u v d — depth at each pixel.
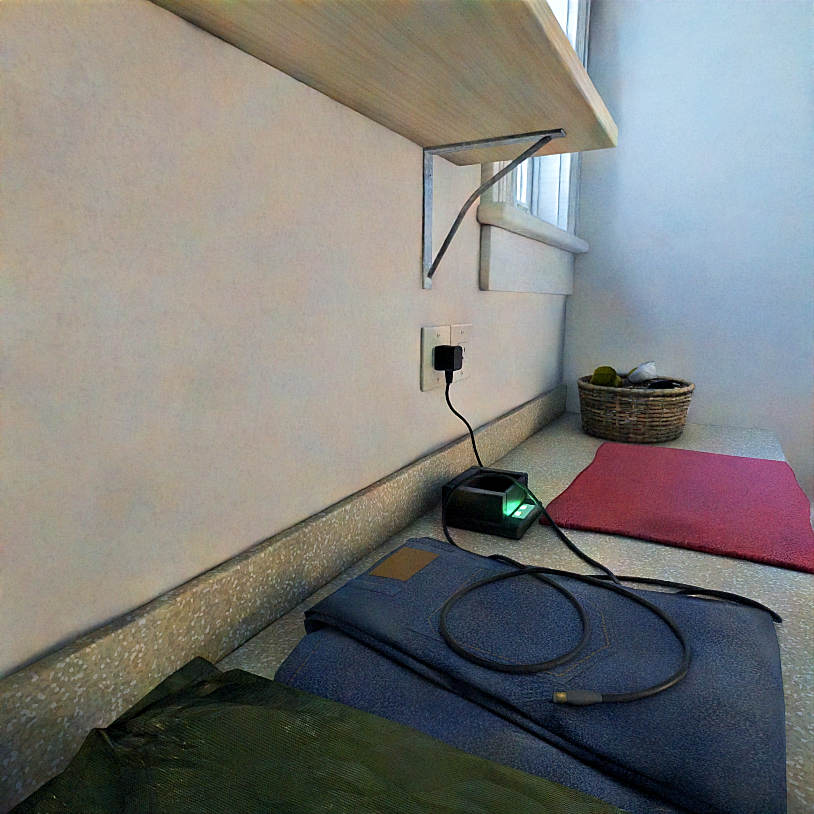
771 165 1.185
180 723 0.271
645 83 1.268
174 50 0.375
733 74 1.190
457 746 0.322
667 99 1.253
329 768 0.244
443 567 0.512
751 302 1.242
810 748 0.352
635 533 0.666
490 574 0.499
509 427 1.037
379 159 0.607
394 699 0.353
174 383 0.399
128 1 0.344
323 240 0.534
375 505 0.627
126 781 0.242
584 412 1.198
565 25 1.207
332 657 0.394
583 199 1.368
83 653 0.336
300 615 0.502
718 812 0.273
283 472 0.512
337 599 0.462
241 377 0.456
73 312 0.332
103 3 0.331
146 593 0.394
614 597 0.464
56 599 0.338
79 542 0.347
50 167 0.313
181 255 0.395
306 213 0.509
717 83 1.205
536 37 0.403
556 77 0.475
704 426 1.273
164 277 0.384
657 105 1.264
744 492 0.815
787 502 0.770
